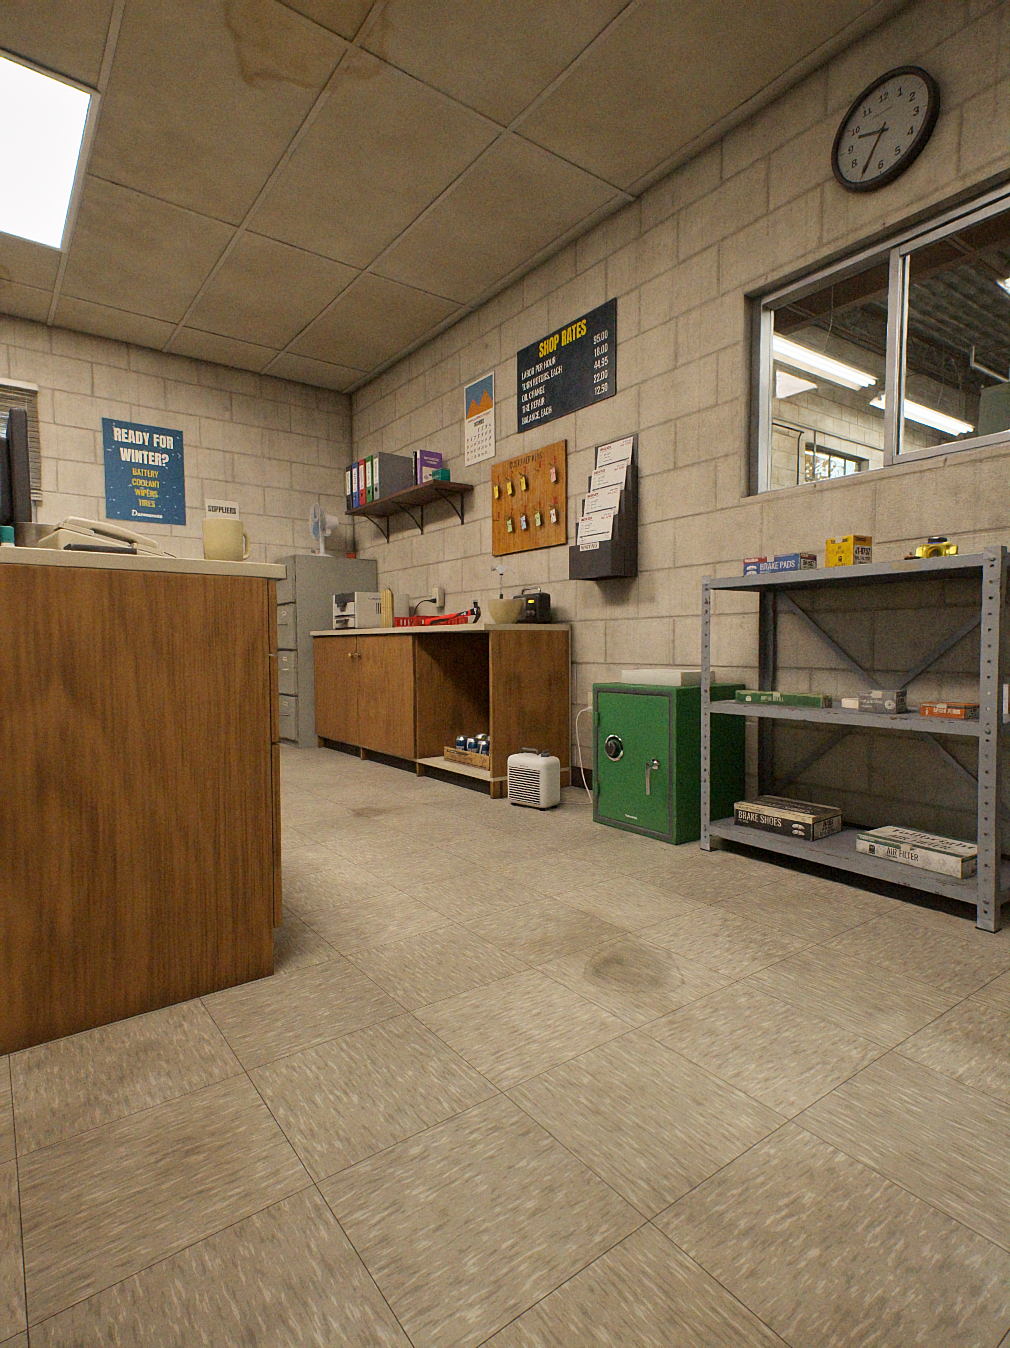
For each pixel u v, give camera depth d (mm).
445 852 2410
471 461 4124
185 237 3364
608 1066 1197
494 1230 872
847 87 2347
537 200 3084
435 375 4426
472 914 1860
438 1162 983
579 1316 766
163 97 2531
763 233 2593
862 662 2345
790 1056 1227
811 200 2448
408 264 3585
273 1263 833
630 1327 754
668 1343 738
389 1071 1187
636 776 2618
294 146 2752
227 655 1454
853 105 2285
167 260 3562
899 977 1514
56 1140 1043
